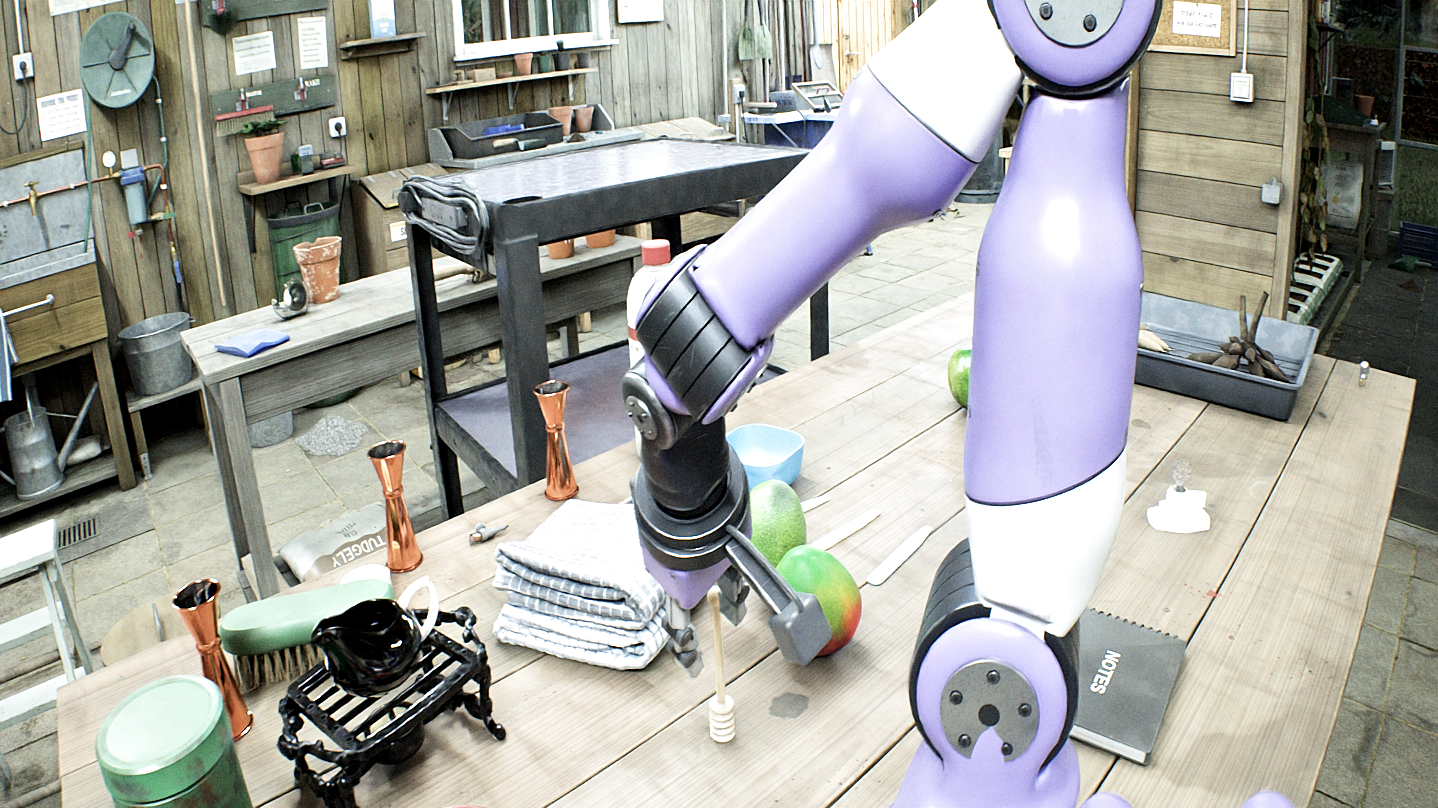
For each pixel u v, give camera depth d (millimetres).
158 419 3745
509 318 1264
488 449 1549
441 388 1793
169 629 1793
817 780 608
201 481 3292
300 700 595
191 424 3879
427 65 4422
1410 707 1614
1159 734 598
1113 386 291
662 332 365
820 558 710
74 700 695
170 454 3573
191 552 2756
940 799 351
